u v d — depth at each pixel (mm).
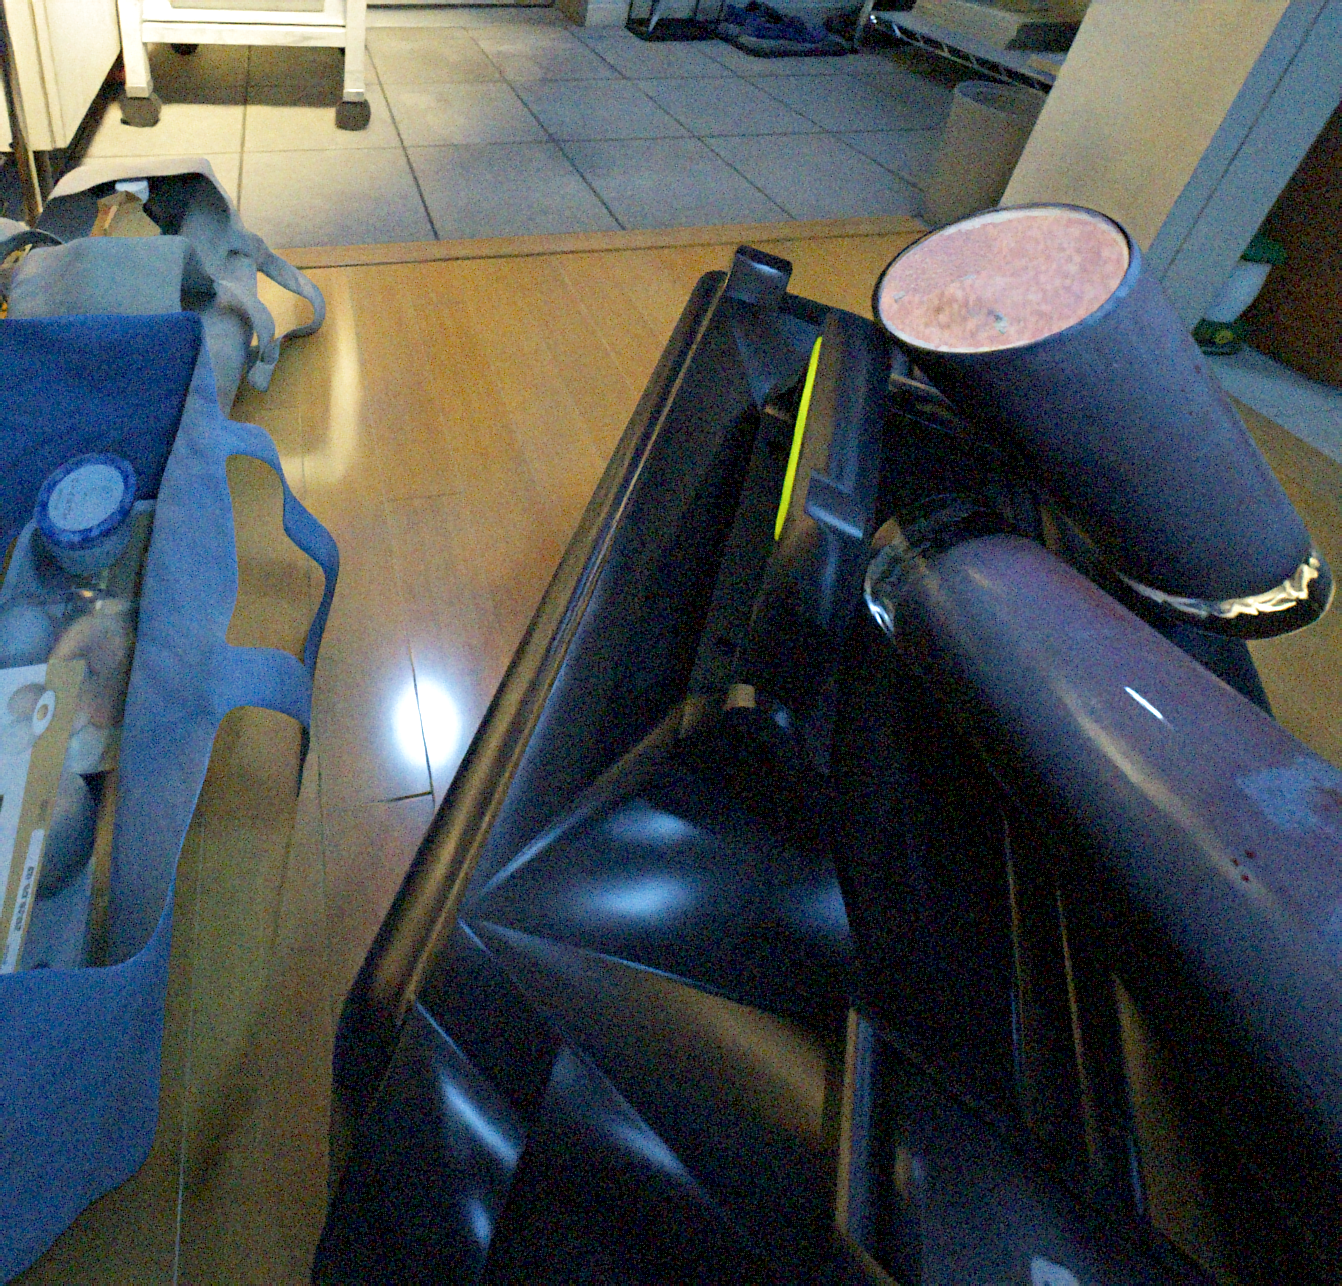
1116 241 255
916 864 212
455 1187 154
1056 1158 162
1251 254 831
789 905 204
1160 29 825
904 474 337
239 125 1368
